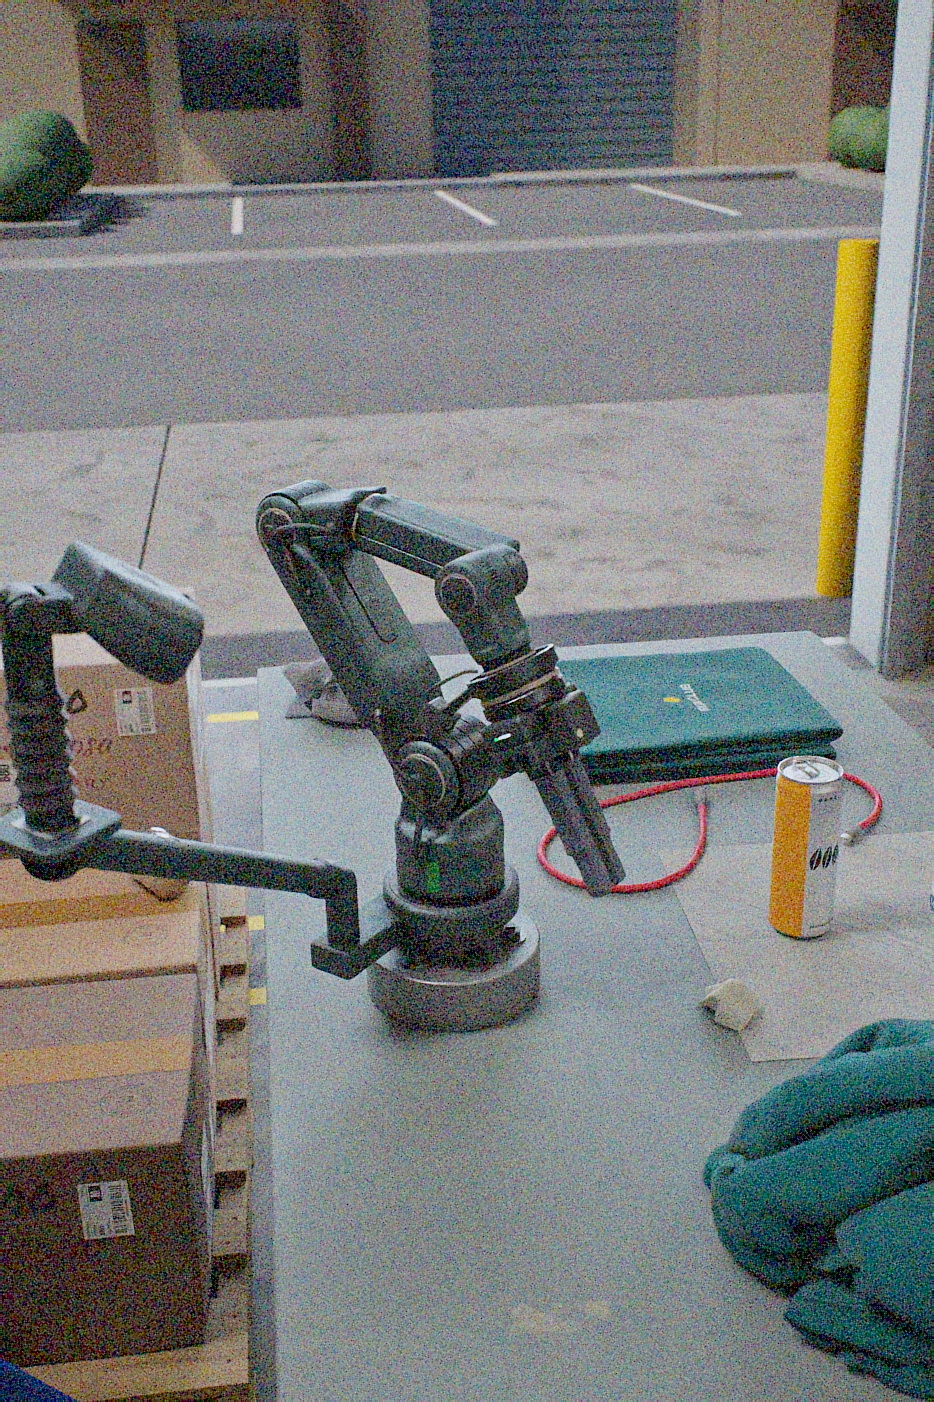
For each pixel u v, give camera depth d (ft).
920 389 12.505
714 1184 3.188
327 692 6.042
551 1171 3.574
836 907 4.654
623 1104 3.798
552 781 3.635
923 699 12.990
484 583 3.566
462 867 4.022
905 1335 2.967
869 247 14.241
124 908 7.217
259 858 3.527
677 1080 3.883
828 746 5.593
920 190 12.051
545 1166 3.590
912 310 12.400
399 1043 4.061
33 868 2.967
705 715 5.753
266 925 4.646
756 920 4.594
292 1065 3.982
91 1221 5.697
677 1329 3.117
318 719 6.122
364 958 3.978
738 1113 3.755
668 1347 3.074
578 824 3.652
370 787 5.525
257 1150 7.739
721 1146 3.556
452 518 3.869
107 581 2.698
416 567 3.831
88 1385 5.834
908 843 5.019
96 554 2.811
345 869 3.896
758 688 6.012
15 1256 5.711
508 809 5.333
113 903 7.264
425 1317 3.164
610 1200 3.477
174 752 7.661
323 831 5.212
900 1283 2.895
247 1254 6.511
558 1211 3.448
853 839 5.018
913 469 12.754
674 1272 3.264
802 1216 3.095
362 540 3.902
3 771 7.586
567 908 4.693
